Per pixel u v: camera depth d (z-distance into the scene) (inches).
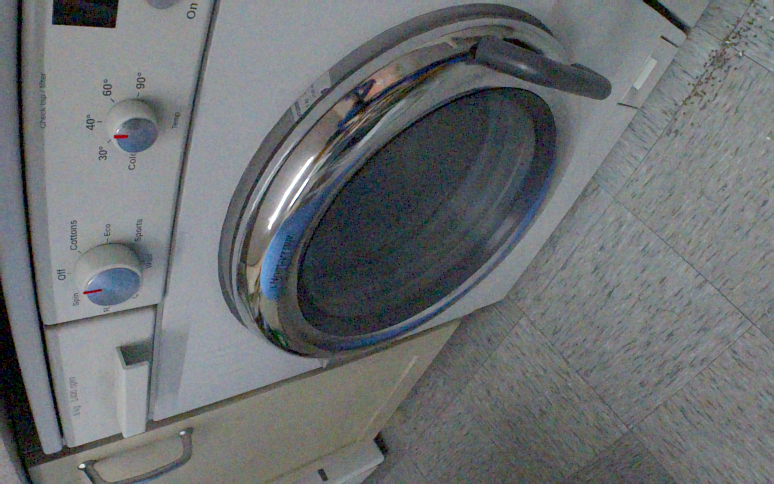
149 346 16.96
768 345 25.22
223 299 17.93
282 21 11.55
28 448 17.90
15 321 12.57
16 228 10.78
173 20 9.78
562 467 37.36
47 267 12.03
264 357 22.82
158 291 15.33
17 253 11.24
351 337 22.93
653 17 21.86
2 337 20.91
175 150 12.16
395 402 41.12
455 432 46.16
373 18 13.07
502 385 41.14
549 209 31.35
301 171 13.63
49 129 9.68
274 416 28.91
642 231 30.54
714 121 26.11
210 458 27.94
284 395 26.76
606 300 33.11
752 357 25.98
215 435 26.05
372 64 13.40
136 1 9.01
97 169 11.11
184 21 9.95
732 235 26.24
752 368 26.02
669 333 29.89
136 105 10.33
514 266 35.07
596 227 33.01
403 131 14.83
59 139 9.98
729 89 25.14
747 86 24.36
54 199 10.88
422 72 13.44
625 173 30.88
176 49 10.29
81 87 9.53
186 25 10.04
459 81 14.18
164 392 19.88
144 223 13.14
